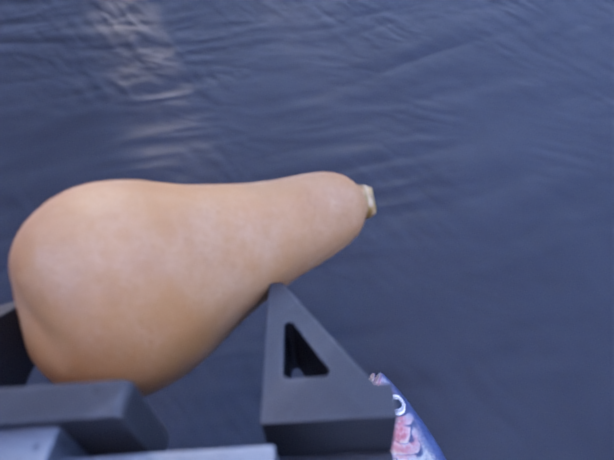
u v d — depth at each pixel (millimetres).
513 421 311
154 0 545
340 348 111
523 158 413
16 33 526
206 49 501
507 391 320
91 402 76
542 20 498
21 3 552
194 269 112
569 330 339
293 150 429
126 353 105
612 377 322
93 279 100
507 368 328
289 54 491
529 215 385
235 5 534
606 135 421
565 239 373
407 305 353
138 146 440
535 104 443
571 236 375
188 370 123
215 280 116
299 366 133
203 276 114
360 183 408
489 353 333
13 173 431
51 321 101
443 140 427
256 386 329
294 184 143
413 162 417
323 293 361
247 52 496
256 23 517
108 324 101
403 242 379
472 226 383
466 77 464
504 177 405
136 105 466
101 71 491
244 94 466
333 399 100
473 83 459
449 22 503
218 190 133
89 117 461
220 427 317
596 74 457
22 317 109
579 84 452
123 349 104
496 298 352
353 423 98
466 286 358
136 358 106
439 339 339
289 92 465
